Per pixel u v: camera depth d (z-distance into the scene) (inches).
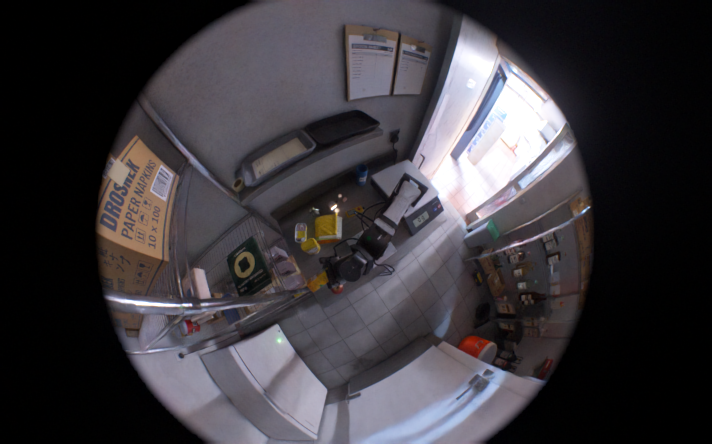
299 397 26.28
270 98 10.41
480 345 32.02
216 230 21.63
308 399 28.02
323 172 28.48
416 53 8.18
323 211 31.70
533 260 23.98
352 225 30.51
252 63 5.08
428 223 28.83
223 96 6.48
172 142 5.03
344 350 49.51
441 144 36.89
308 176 27.01
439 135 29.70
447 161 79.04
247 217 23.76
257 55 4.46
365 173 29.11
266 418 13.19
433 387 19.08
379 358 47.51
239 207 21.96
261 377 22.96
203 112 6.21
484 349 28.38
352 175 33.17
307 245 23.66
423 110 23.44
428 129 23.73
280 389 24.14
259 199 23.92
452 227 64.34
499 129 41.39
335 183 32.32
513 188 30.56
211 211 17.74
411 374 29.90
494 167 81.16
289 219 31.43
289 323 53.52
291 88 10.59
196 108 5.12
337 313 54.88
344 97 15.13
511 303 31.56
